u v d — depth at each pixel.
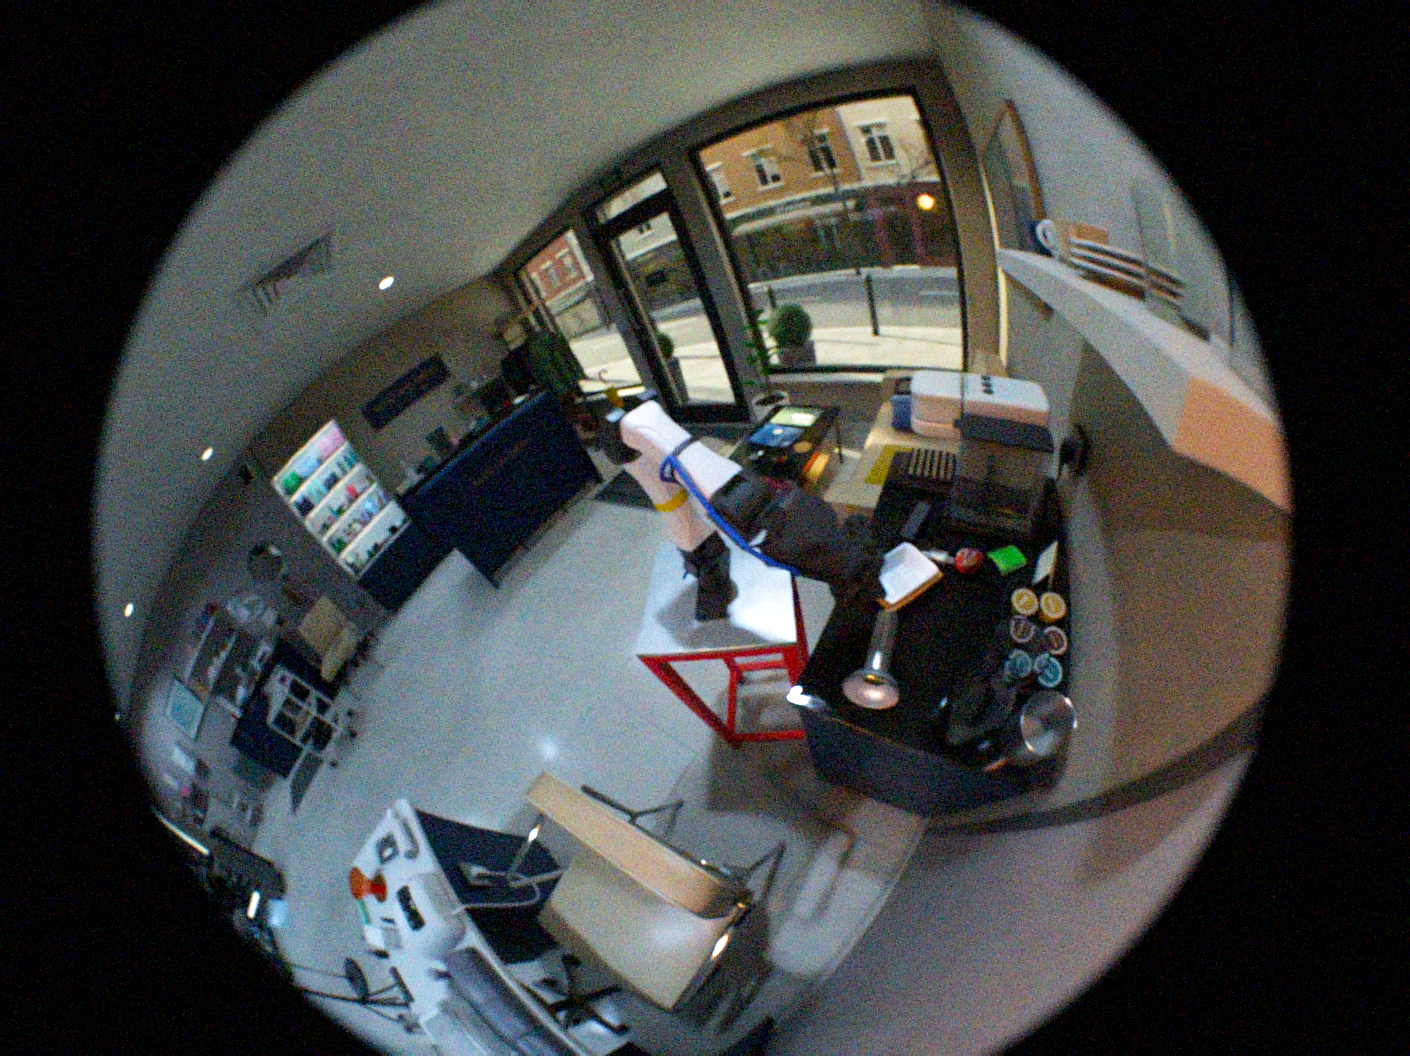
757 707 1.362
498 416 2.379
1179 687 0.082
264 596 1.931
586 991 0.556
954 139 0.663
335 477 2.407
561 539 2.830
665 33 0.343
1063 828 0.165
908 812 0.847
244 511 1.663
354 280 1.185
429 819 0.701
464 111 0.457
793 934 0.658
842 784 0.965
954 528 0.596
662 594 0.807
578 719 1.580
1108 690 0.211
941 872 0.425
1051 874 0.128
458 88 0.309
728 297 2.306
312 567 2.426
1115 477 0.283
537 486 2.794
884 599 0.529
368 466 2.696
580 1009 0.437
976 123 0.403
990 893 0.214
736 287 2.254
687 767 1.263
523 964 0.647
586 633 1.986
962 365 1.733
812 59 0.536
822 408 2.075
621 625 1.944
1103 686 0.226
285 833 1.077
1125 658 0.194
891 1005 0.150
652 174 1.776
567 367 3.383
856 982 0.313
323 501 2.311
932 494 0.688
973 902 0.235
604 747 1.431
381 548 2.880
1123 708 0.165
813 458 2.152
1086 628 0.324
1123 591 0.235
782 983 0.510
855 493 1.221
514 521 2.707
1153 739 0.093
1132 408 0.214
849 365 2.293
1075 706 0.282
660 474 0.483
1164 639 0.126
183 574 0.955
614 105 0.856
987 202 0.846
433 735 1.735
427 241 1.435
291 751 1.780
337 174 0.326
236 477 1.523
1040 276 0.175
